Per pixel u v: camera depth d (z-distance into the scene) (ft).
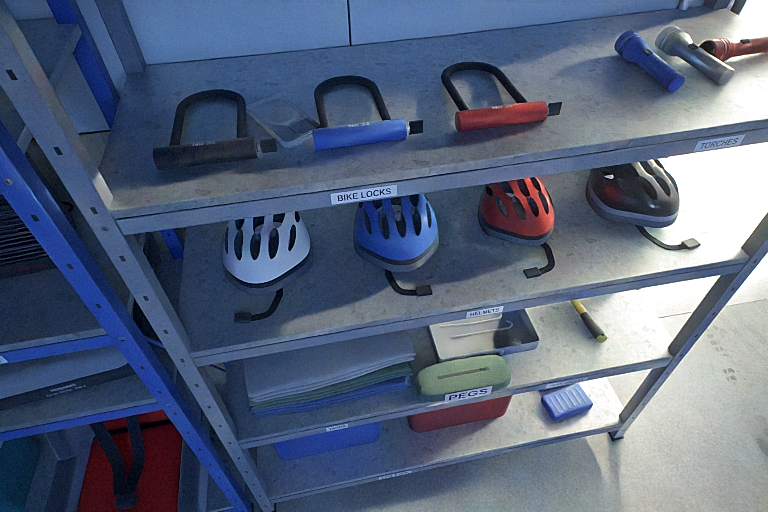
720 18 3.670
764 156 9.838
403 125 2.642
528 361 4.750
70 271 2.567
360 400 4.504
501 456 5.968
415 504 5.623
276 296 3.571
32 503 5.353
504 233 3.802
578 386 6.020
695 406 6.373
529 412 5.922
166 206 2.411
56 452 4.953
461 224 4.059
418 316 3.488
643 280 3.711
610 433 6.131
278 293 3.589
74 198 2.269
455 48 3.454
